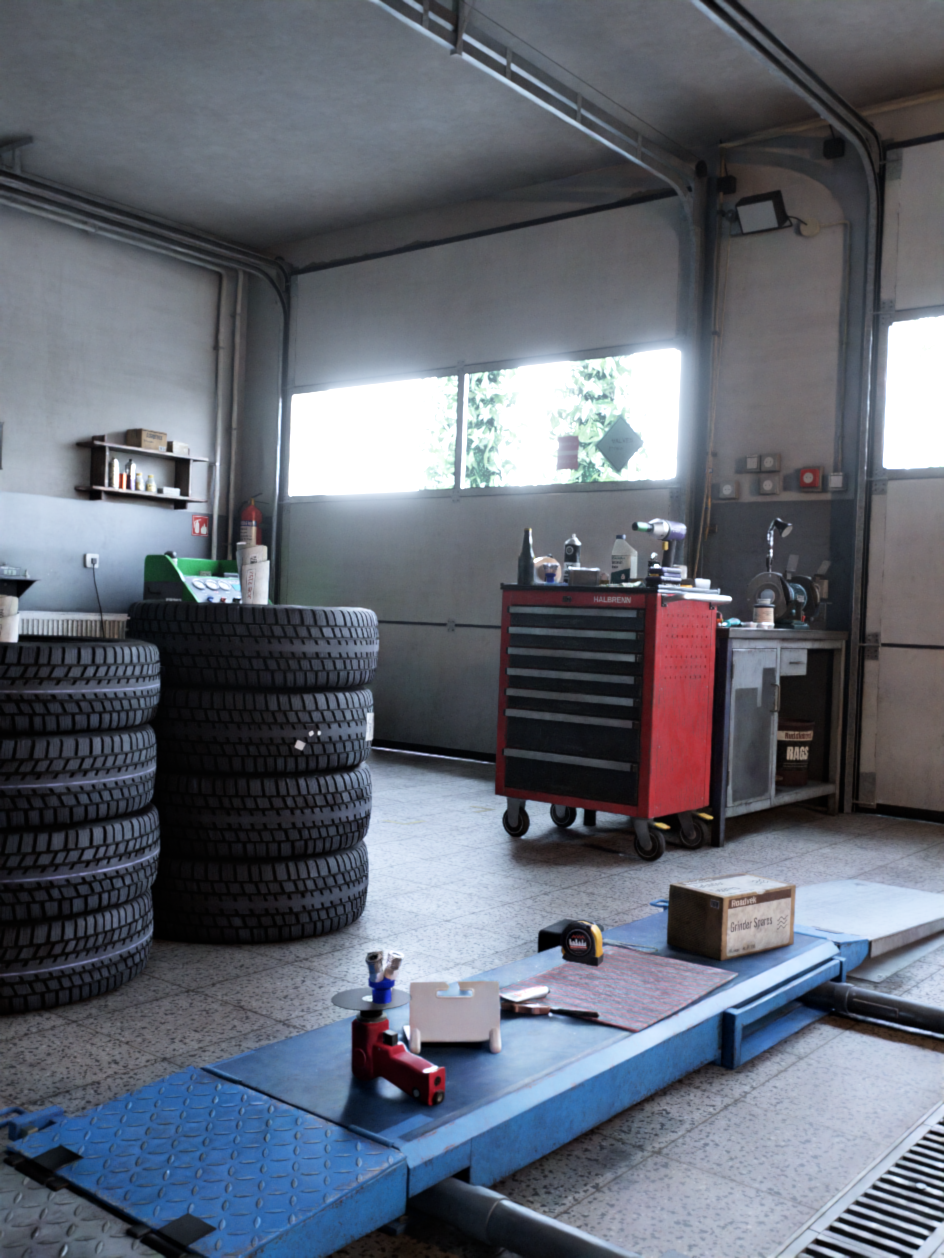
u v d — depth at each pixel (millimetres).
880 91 5630
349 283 7860
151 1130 1729
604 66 5482
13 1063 2266
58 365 7429
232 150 6667
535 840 4722
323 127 6300
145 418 7941
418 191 7205
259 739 3075
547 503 6862
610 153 6504
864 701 5710
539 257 6916
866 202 5793
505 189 7115
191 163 6888
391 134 6358
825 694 5677
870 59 5317
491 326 7127
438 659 7354
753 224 5973
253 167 6913
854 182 5831
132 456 7874
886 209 5670
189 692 3088
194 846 3083
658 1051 2188
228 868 3088
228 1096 1832
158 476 8039
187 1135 1713
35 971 2524
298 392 8148
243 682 3075
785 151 6053
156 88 5899
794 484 6004
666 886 3991
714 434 6281
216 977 2835
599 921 3496
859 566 5691
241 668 3075
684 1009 2313
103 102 6089
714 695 4738
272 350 8403
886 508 5656
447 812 5305
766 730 5001
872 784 5678
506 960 3065
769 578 5265
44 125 6415
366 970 2935
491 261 7133
